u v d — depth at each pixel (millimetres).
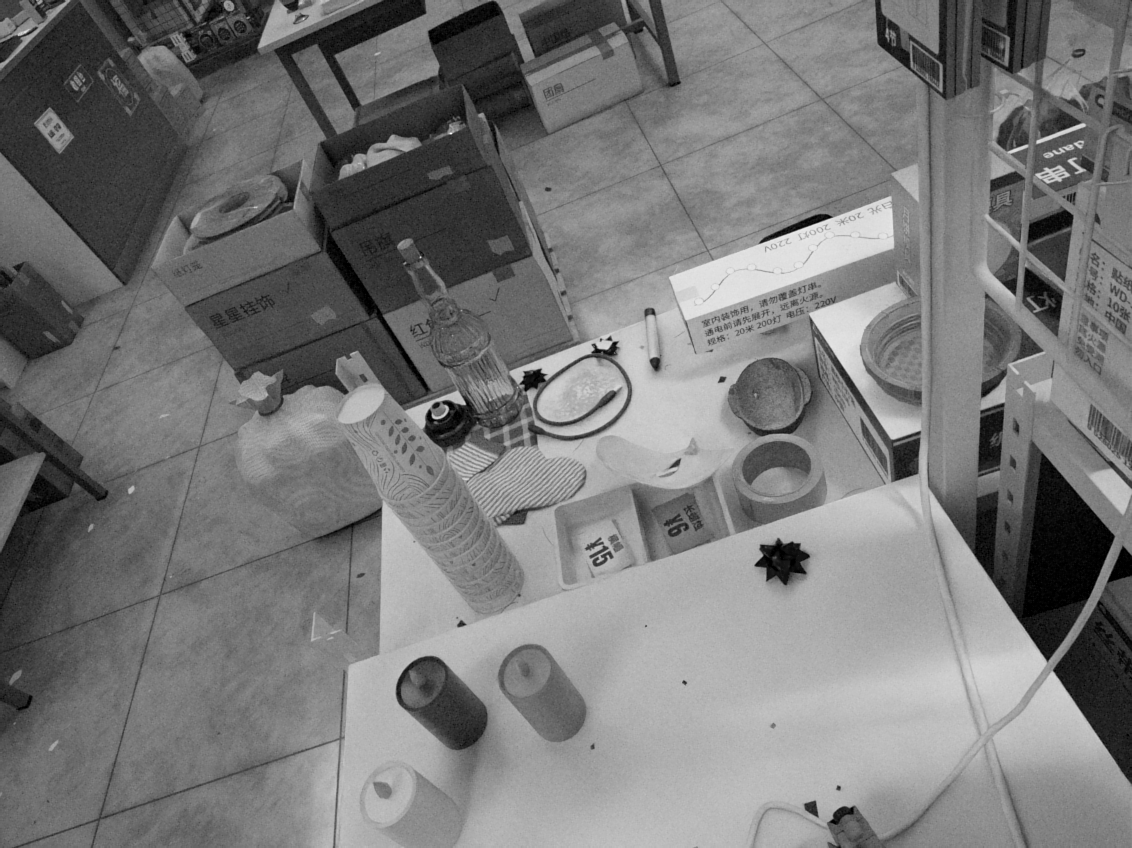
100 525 2566
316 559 2124
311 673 1873
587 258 2645
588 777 638
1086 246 396
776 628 668
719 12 3600
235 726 1846
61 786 1905
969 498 717
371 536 2111
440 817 619
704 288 1026
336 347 2090
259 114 4921
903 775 564
